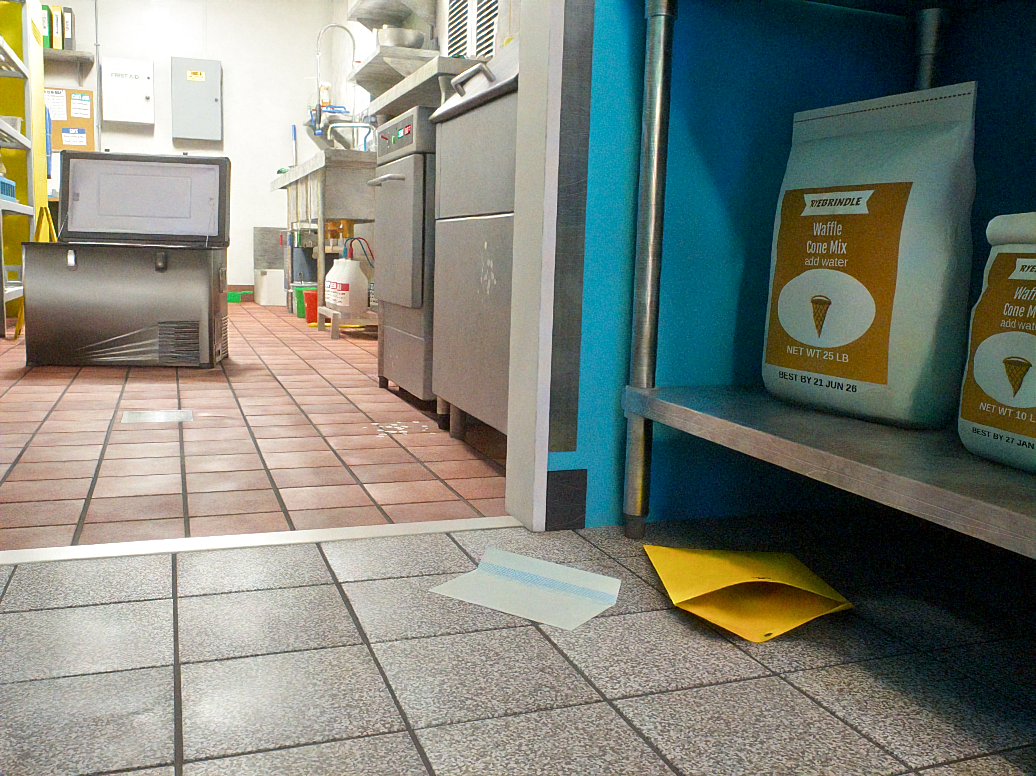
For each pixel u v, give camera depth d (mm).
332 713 901
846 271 1240
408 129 2508
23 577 1232
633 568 1354
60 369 3230
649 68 1394
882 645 1106
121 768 793
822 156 1328
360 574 1290
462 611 1169
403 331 2752
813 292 1296
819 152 1342
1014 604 1254
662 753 850
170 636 1064
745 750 857
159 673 971
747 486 1652
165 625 1094
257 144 7492
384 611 1161
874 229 1204
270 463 1933
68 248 3246
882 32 1615
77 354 3301
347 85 6952
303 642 1061
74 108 6982
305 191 5512
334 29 7446
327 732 865
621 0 1439
